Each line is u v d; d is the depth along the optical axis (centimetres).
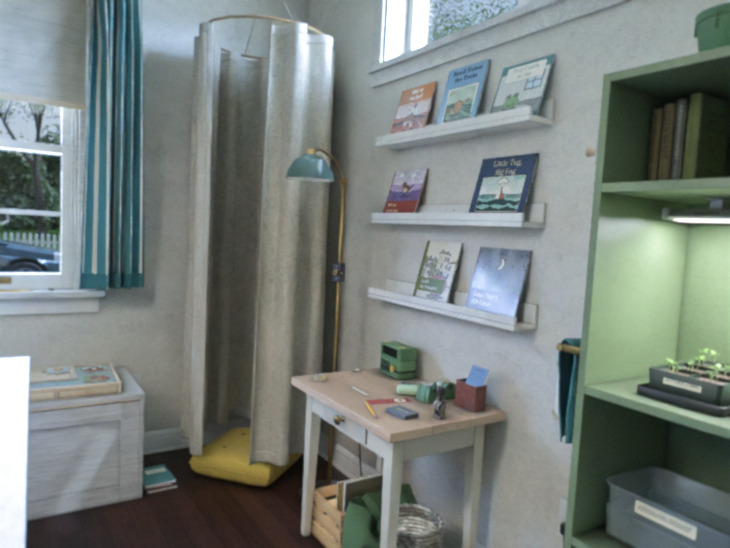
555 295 165.6
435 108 212.1
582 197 157.9
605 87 112.2
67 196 251.5
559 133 164.5
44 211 247.7
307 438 206.6
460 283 200.3
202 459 252.4
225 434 276.5
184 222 276.6
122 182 241.4
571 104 161.0
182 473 256.1
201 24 231.8
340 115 272.5
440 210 207.4
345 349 268.1
